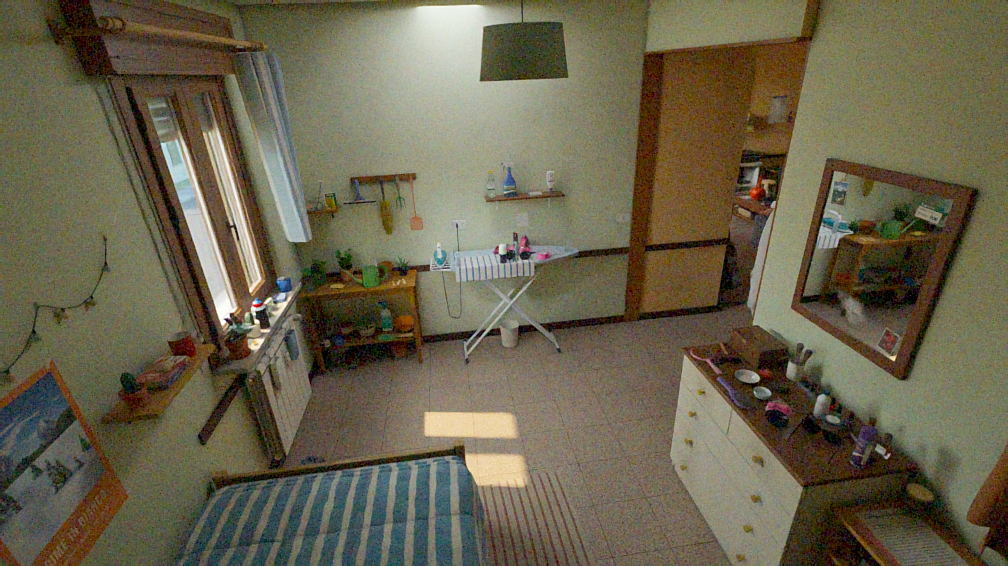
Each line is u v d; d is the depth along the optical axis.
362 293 3.642
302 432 3.251
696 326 4.342
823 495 1.727
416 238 3.861
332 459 3.010
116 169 1.780
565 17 3.344
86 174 1.629
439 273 4.016
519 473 2.845
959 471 1.587
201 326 2.231
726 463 2.192
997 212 1.407
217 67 2.469
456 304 4.160
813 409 2.017
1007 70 1.350
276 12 3.096
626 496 2.663
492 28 1.808
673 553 2.342
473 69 3.400
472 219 3.861
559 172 3.800
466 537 1.831
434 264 3.959
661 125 3.757
